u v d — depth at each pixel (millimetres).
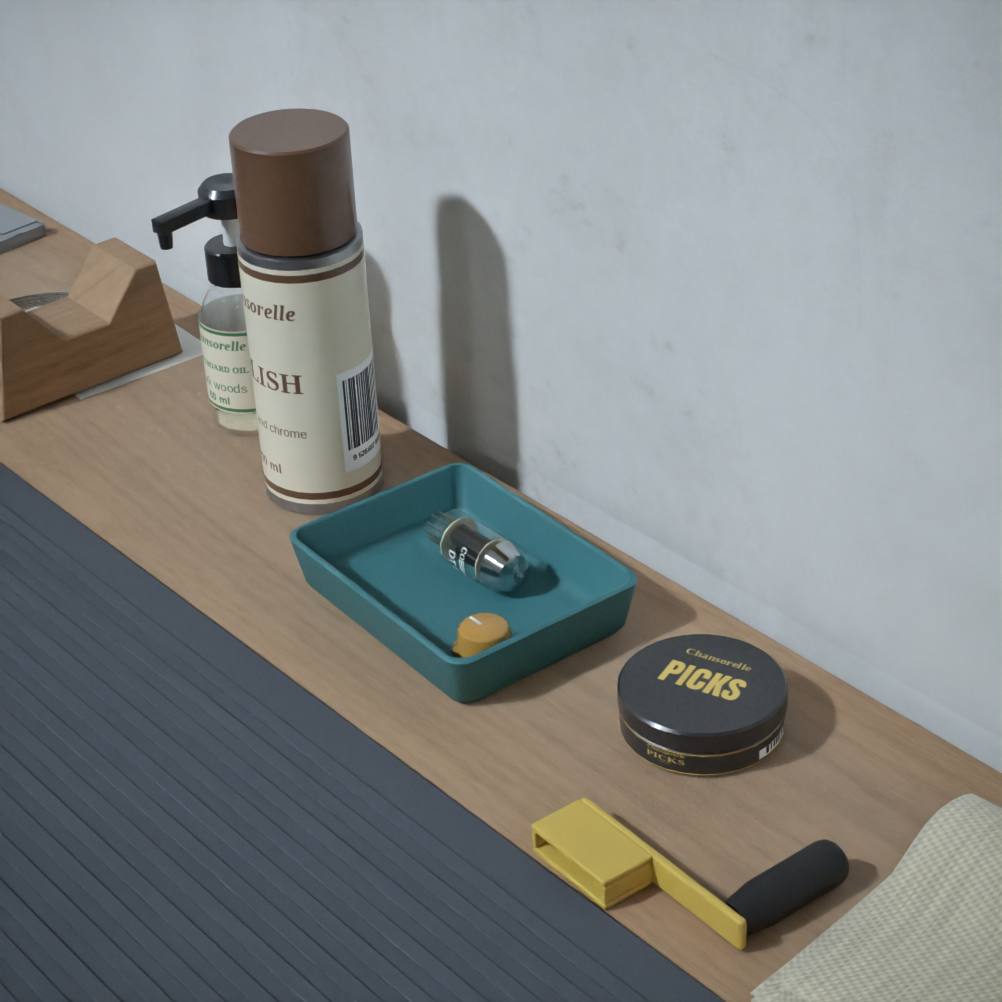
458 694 772
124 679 794
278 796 732
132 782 742
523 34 814
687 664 760
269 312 848
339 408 872
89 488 923
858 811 719
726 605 849
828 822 714
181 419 973
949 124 664
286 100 968
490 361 917
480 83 847
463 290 913
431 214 910
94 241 1184
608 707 774
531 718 770
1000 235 664
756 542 819
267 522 893
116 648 814
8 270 1120
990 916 660
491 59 836
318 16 921
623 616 806
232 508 904
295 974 658
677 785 734
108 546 877
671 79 757
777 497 799
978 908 664
